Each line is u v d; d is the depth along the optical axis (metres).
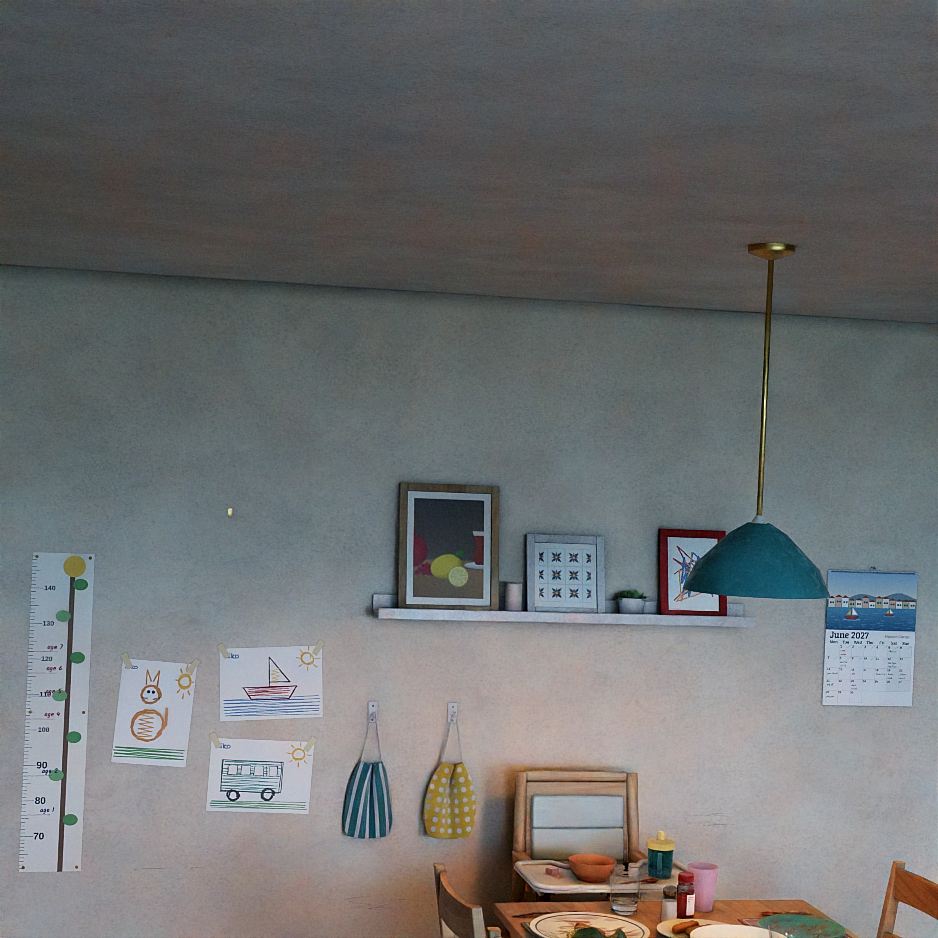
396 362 5.066
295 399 5.006
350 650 5.053
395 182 3.009
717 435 5.278
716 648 5.291
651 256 3.941
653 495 5.239
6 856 4.860
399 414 5.071
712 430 5.275
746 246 3.686
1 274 4.828
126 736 4.922
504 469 5.140
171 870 4.957
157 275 4.917
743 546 3.593
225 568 4.973
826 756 5.373
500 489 5.139
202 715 4.967
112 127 2.598
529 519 5.159
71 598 4.883
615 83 2.137
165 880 4.954
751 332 5.295
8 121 2.589
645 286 4.632
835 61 1.973
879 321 5.383
